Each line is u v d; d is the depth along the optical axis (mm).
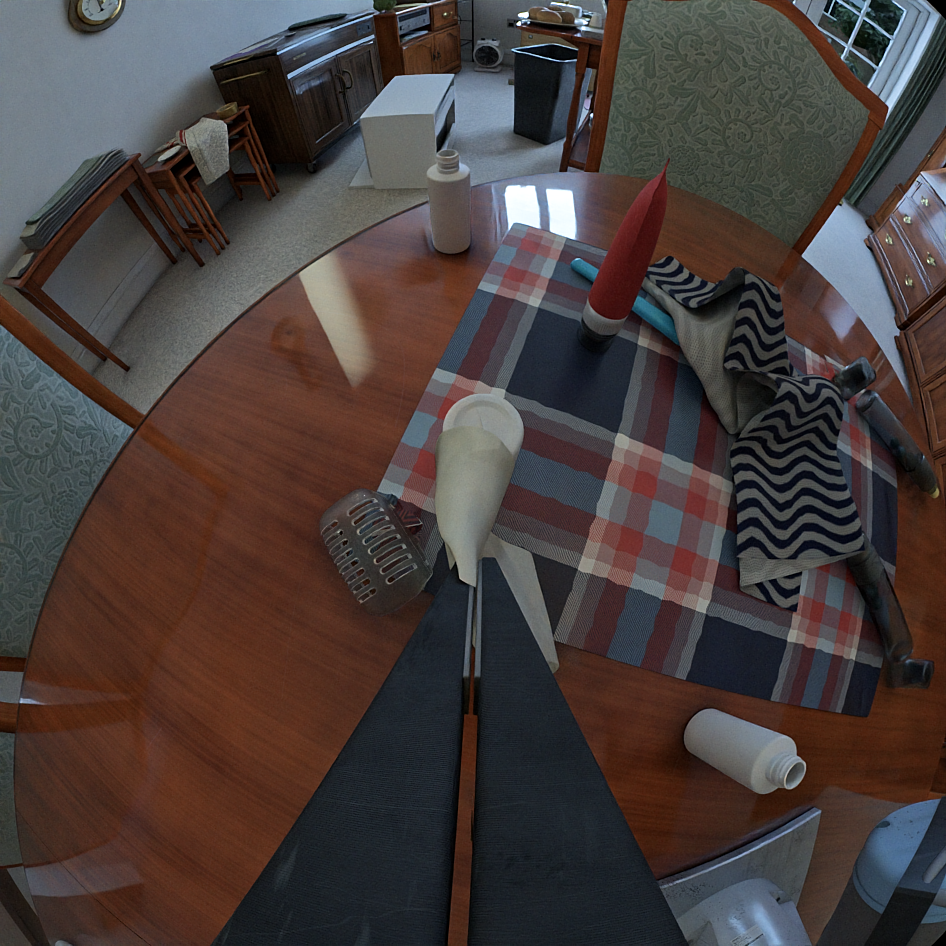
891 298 1311
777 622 207
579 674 207
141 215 1064
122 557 232
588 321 246
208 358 281
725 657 203
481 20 1716
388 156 1265
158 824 167
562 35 676
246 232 1392
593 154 463
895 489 230
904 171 1049
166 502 245
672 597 218
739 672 199
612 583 222
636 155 423
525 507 238
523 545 231
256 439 257
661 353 270
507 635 82
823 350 276
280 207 1434
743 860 142
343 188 1450
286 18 990
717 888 137
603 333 245
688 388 261
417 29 1463
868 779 150
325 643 216
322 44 955
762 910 98
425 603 223
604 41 302
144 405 1139
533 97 1318
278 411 263
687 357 242
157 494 247
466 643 81
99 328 1158
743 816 164
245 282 1285
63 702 192
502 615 89
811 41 148
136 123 804
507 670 72
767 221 399
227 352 282
